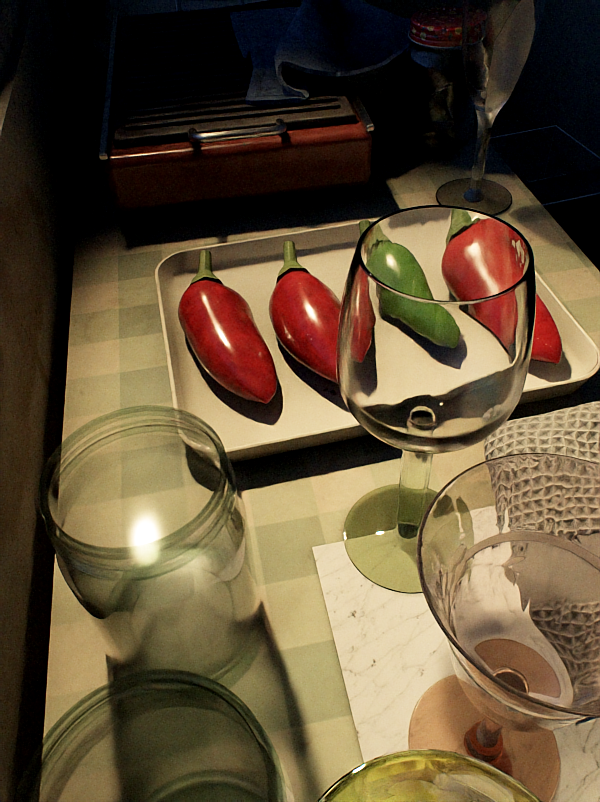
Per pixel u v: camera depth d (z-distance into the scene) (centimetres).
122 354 53.5
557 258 60.4
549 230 63.5
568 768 31.8
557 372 50.0
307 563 40.1
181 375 50.4
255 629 37.3
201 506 43.1
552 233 63.1
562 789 31.3
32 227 54.3
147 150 61.4
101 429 48.0
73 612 38.4
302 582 39.2
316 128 63.3
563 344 51.5
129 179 61.8
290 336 49.7
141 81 69.6
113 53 77.0
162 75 70.6
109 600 38.8
